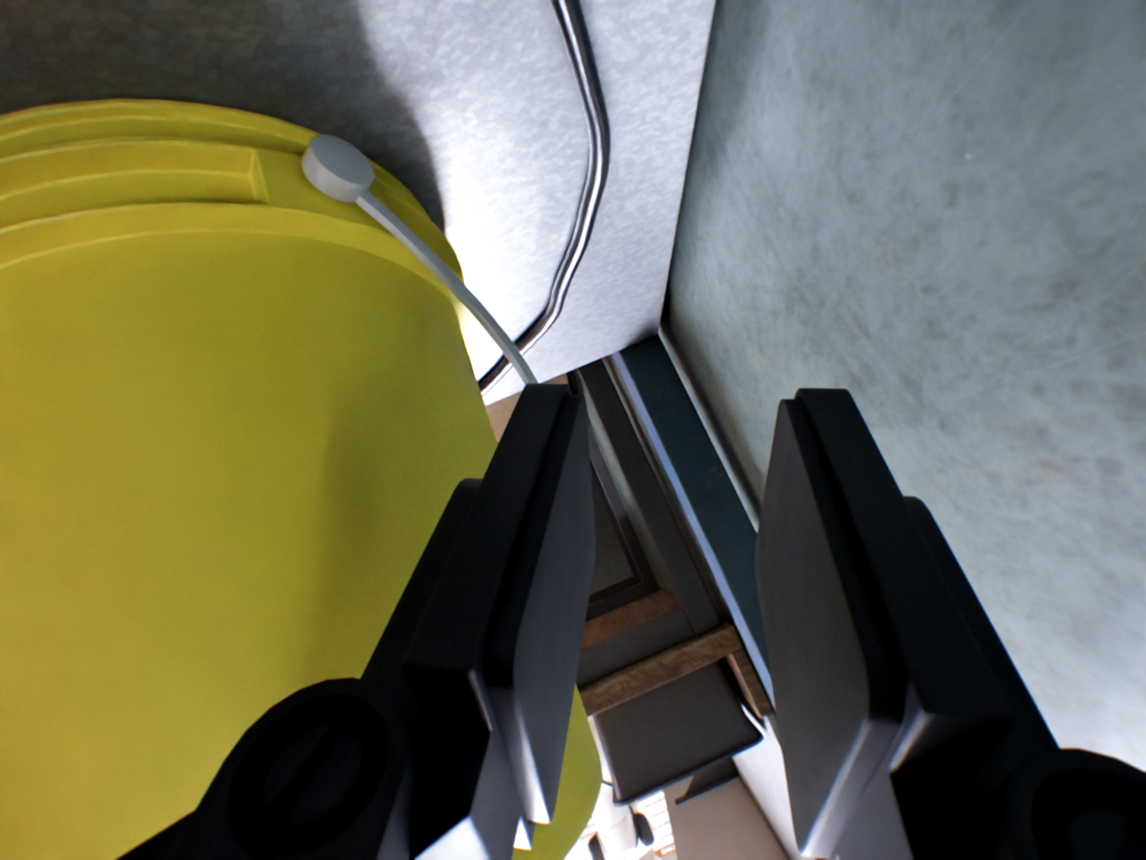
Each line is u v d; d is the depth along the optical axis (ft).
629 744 2.250
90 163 0.380
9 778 0.284
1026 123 0.340
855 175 0.511
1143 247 0.304
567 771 0.417
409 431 0.438
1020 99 0.337
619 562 11.118
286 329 0.403
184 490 0.334
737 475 1.313
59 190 0.380
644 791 2.180
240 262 0.406
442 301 0.590
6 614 0.304
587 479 0.234
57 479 0.323
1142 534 0.373
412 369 0.473
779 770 2.321
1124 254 0.315
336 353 0.420
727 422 1.223
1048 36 0.307
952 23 0.359
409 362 0.474
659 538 2.404
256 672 0.313
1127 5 0.267
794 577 0.178
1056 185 0.337
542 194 0.712
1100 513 0.399
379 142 0.541
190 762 0.290
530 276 0.883
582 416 0.215
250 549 0.336
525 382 0.562
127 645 0.301
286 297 0.414
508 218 0.730
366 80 0.477
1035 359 0.402
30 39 0.355
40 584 0.307
